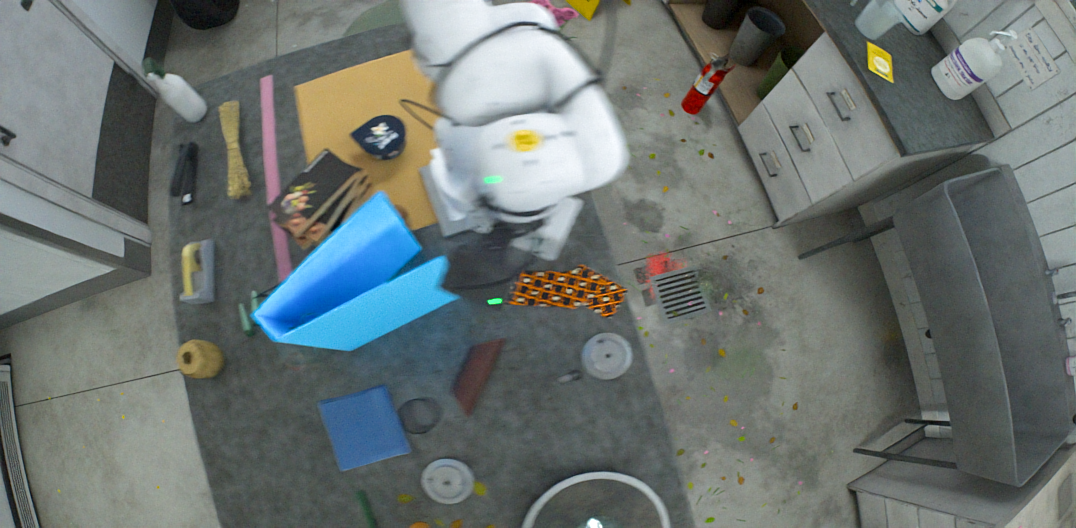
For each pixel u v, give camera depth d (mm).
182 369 751
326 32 2089
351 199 874
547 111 399
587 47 2104
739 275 1862
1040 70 815
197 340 783
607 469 827
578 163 339
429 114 983
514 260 914
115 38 1569
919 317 1705
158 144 1918
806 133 1482
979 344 979
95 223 1418
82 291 1633
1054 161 878
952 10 1061
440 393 850
